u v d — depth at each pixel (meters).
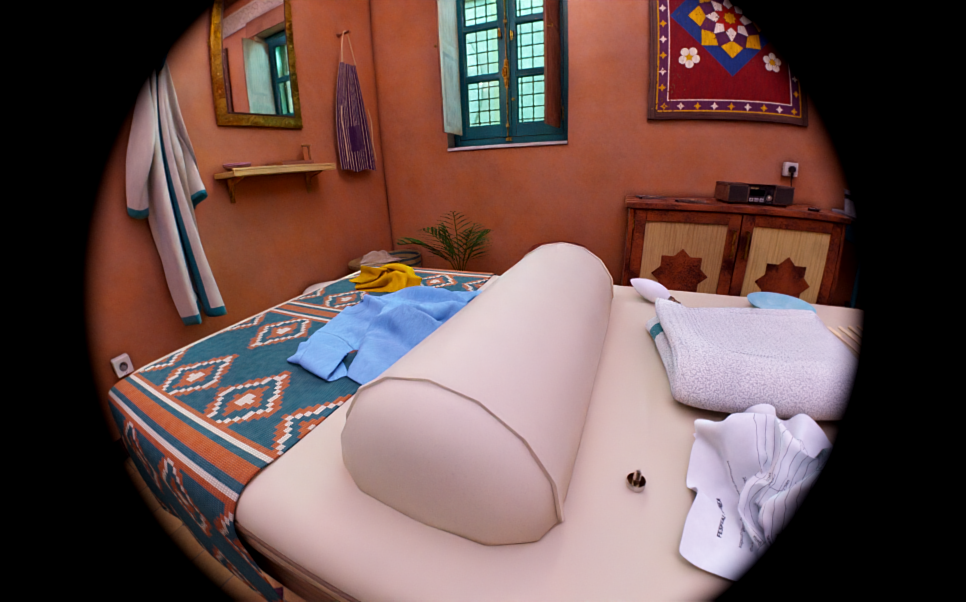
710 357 0.331
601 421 0.339
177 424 0.337
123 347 1.123
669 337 0.397
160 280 1.251
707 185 1.758
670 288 1.653
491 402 0.233
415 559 0.217
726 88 1.551
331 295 0.738
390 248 2.698
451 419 0.221
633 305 0.616
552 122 1.882
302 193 1.882
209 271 1.278
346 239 2.248
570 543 0.222
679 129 1.722
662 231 1.586
